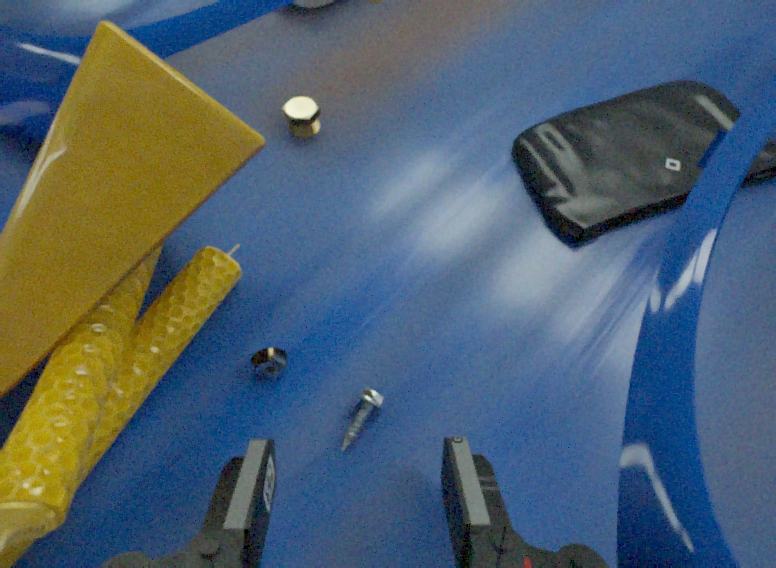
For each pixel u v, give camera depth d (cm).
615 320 21.2
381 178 25.6
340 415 19.3
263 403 19.6
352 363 20.4
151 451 18.7
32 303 15.1
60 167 13.7
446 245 23.4
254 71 30.2
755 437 18.6
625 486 13.6
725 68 29.8
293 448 18.7
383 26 32.4
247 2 23.5
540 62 30.2
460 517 13.8
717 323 21.0
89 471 17.7
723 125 26.2
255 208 24.7
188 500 17.8
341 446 18.7
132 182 14.6
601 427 18.9
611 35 31.6
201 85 29.7
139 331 19.0
